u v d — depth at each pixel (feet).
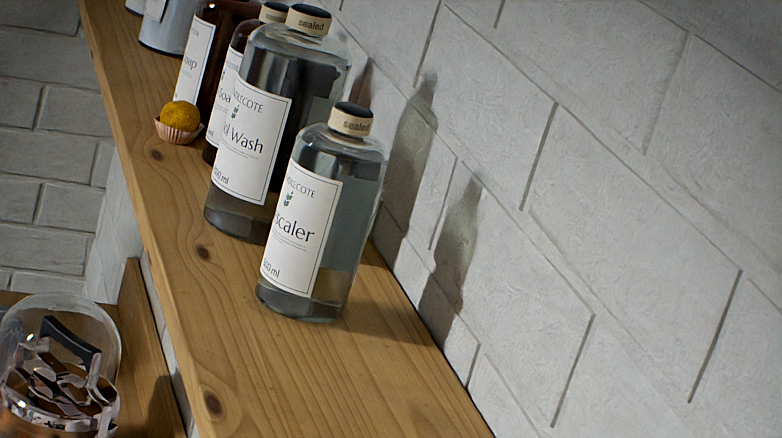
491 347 3.769
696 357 2.846
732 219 2.767
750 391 2.659
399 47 4.620
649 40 3.133
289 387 3.562
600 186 3.285
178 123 4.899
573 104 3.481
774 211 2.638
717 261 2.808
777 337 2.596
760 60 2.743
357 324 4.010
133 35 6.114
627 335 3.134
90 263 9.831
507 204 3.769
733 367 2.720
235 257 4.193
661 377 2.986
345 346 3.861
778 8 2.672
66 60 9.155
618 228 3.188
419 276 4.250
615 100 3.257
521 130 3.704
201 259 4.113
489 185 3.889
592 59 3.378
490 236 3.814
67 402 5.625
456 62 4.162
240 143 4.200
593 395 3.219
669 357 2.940
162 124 4.910
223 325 3.769
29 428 5.553
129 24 6.269
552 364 3.416
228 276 4.058
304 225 3.801
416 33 4.491
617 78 3.257
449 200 4.098
